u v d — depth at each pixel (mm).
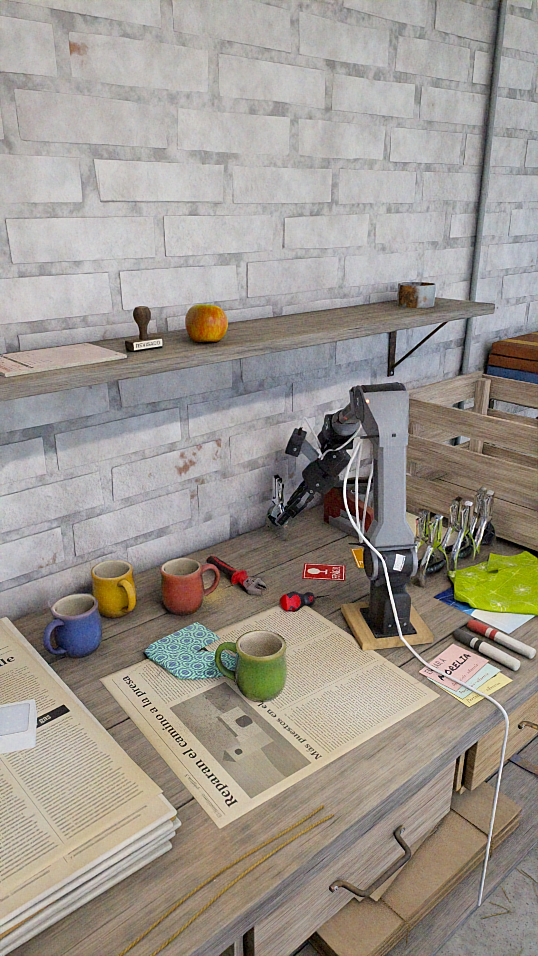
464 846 1571
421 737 1006
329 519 1678
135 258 1267
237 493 1603
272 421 1613
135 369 1079
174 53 1203
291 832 855
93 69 1122
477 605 1312
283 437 1651
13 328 1159
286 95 1377
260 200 1409
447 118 1705
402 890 1472
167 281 1322
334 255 1591
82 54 1104
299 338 1289
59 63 1086
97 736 946
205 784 927
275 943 884
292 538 1612
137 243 1259
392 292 1758
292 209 1472
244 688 1066
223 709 1065
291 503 1547
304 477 1520
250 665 1047
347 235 1596
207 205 1334
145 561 1482
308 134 1442
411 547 1198
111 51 1132
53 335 1205
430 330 1905
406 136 1629
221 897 776
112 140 1174
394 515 1181
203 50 1237
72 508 1327
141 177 1227
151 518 1459
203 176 1308
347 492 1618
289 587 1405
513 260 2073
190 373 1418
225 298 1422
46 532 1306
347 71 1463
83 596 1214
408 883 1487
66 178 1143
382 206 1647
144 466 1409
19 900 723
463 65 1688
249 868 806
